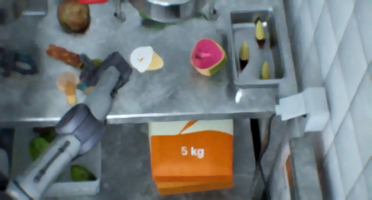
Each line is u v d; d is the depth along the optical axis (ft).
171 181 7.694
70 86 5.808
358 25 4.634
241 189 8.144
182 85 6.152
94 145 4.611
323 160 5.659
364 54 4.521
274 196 7.843
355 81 4.717
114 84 4.974
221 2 6.669
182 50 6.352
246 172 8.263
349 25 4.813
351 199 4.904
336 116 5.218
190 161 7.719
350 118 4.863
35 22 6.443
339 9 5.044
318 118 5.364
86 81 5.494
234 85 6.177
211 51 6.152
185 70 6.237
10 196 4.323
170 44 6.381
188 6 5.306
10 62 5.643
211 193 8.100
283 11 6.645
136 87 6.119
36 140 8.286
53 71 6.168
